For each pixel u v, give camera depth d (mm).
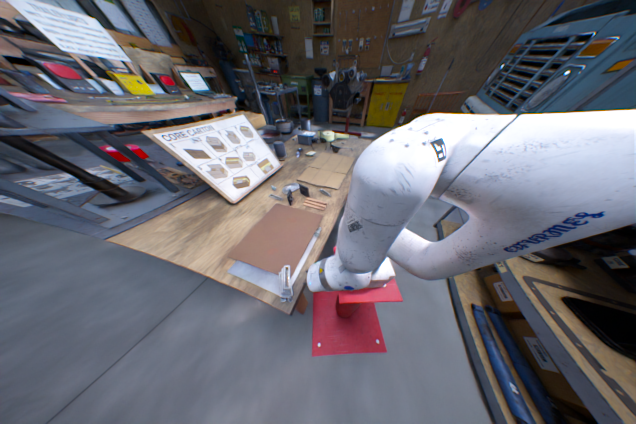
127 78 1877
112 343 1095
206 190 801
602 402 622
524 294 800
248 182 780
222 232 601
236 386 921
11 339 1170
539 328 741
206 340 1052
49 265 1467
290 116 5059
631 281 836
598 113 120
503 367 873
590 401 638
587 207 117
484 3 3083
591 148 112
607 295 823
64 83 1663
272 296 436
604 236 912
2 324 1225
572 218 122
